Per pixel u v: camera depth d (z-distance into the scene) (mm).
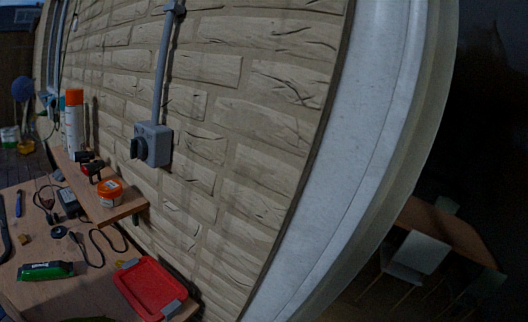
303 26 210
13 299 228
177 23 309
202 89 315
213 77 296
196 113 328
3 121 2181
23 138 1417
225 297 422
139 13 360
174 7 271
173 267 507
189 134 349
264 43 242
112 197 409
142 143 340
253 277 355
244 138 295
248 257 344
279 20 223
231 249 363
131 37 392
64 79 788
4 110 2143
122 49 421
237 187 319
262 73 256
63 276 359
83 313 316
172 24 294
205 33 284
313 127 238
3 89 1986
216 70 291
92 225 586
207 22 277
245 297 380
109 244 543
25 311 226
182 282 509
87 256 471
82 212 602
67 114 481
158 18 334
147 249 573
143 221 533
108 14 437
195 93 320
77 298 343
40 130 1975
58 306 296
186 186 390
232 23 257
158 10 326
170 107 360
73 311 307
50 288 325
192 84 324
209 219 373
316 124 236
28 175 998
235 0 244
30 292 278
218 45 280
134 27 375
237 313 417
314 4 193
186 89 328
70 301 326
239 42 260
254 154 291
